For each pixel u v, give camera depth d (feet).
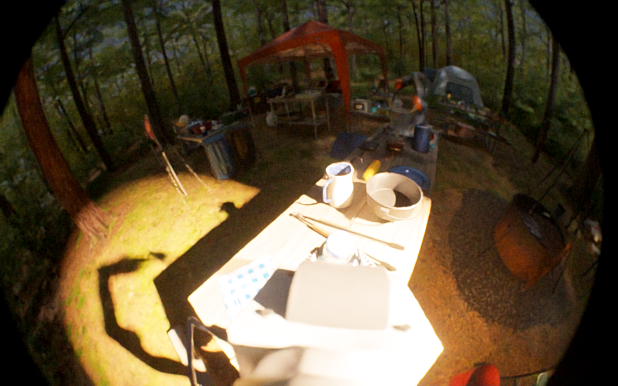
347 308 0.220
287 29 20.041
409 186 2.056
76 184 5.260
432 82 18.469
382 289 0.227
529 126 9.977
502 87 16.382
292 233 2.164
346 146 8.460
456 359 1.773
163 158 16.073
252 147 8.729
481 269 3.047
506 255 2.735
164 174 11.879
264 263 1.882
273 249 2.019
